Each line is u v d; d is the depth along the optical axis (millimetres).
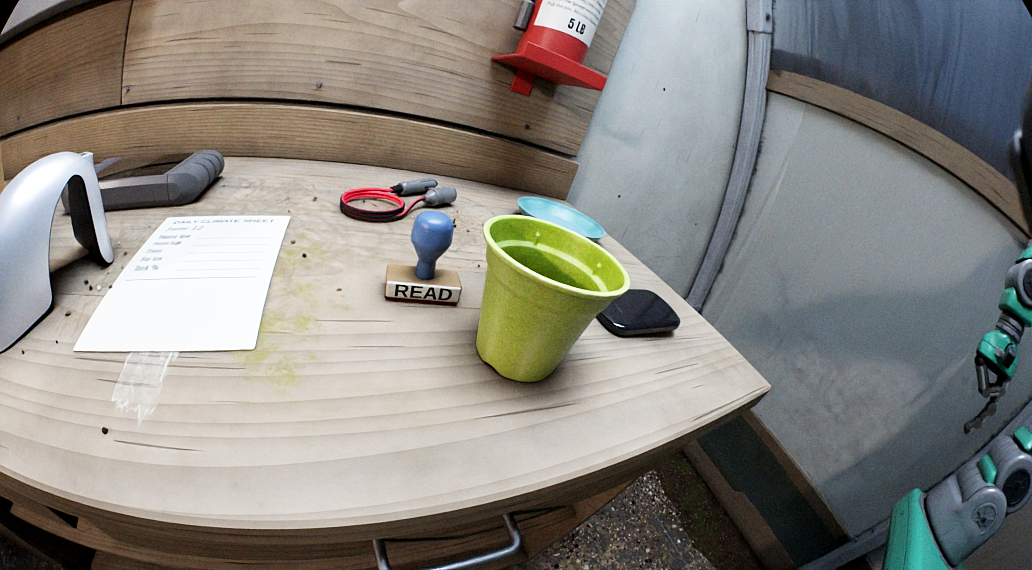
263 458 112
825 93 520
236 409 123
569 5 364
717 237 1066
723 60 647
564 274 238
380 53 415
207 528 77
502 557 209
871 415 598
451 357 212
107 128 211
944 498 161
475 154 576
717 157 861
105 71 157
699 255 1131
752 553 921
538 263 239
